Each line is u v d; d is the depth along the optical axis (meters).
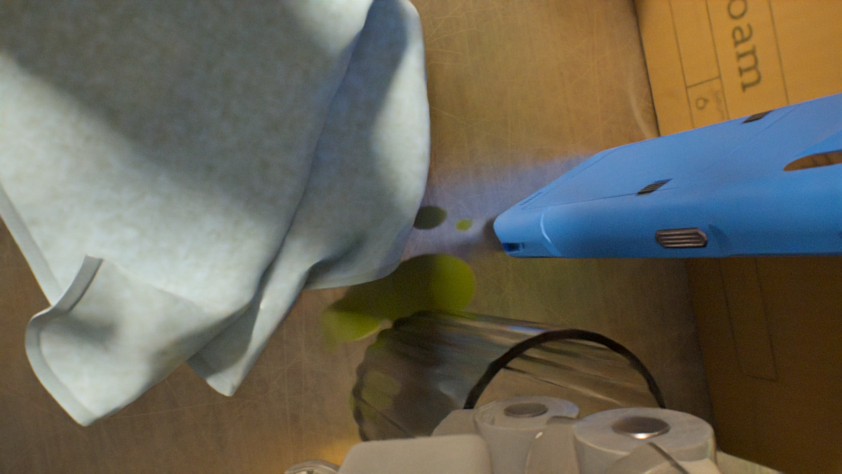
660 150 0.233
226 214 0.227
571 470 0.112
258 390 0.235
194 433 0.226
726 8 0.259
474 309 0.267
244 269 0.223
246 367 0.229
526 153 0.279
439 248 0.263
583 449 0.109
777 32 0.241
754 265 0.271
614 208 0.199
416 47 0.247
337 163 0.246
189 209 0.225
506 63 0.278
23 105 0.206
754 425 0.288
